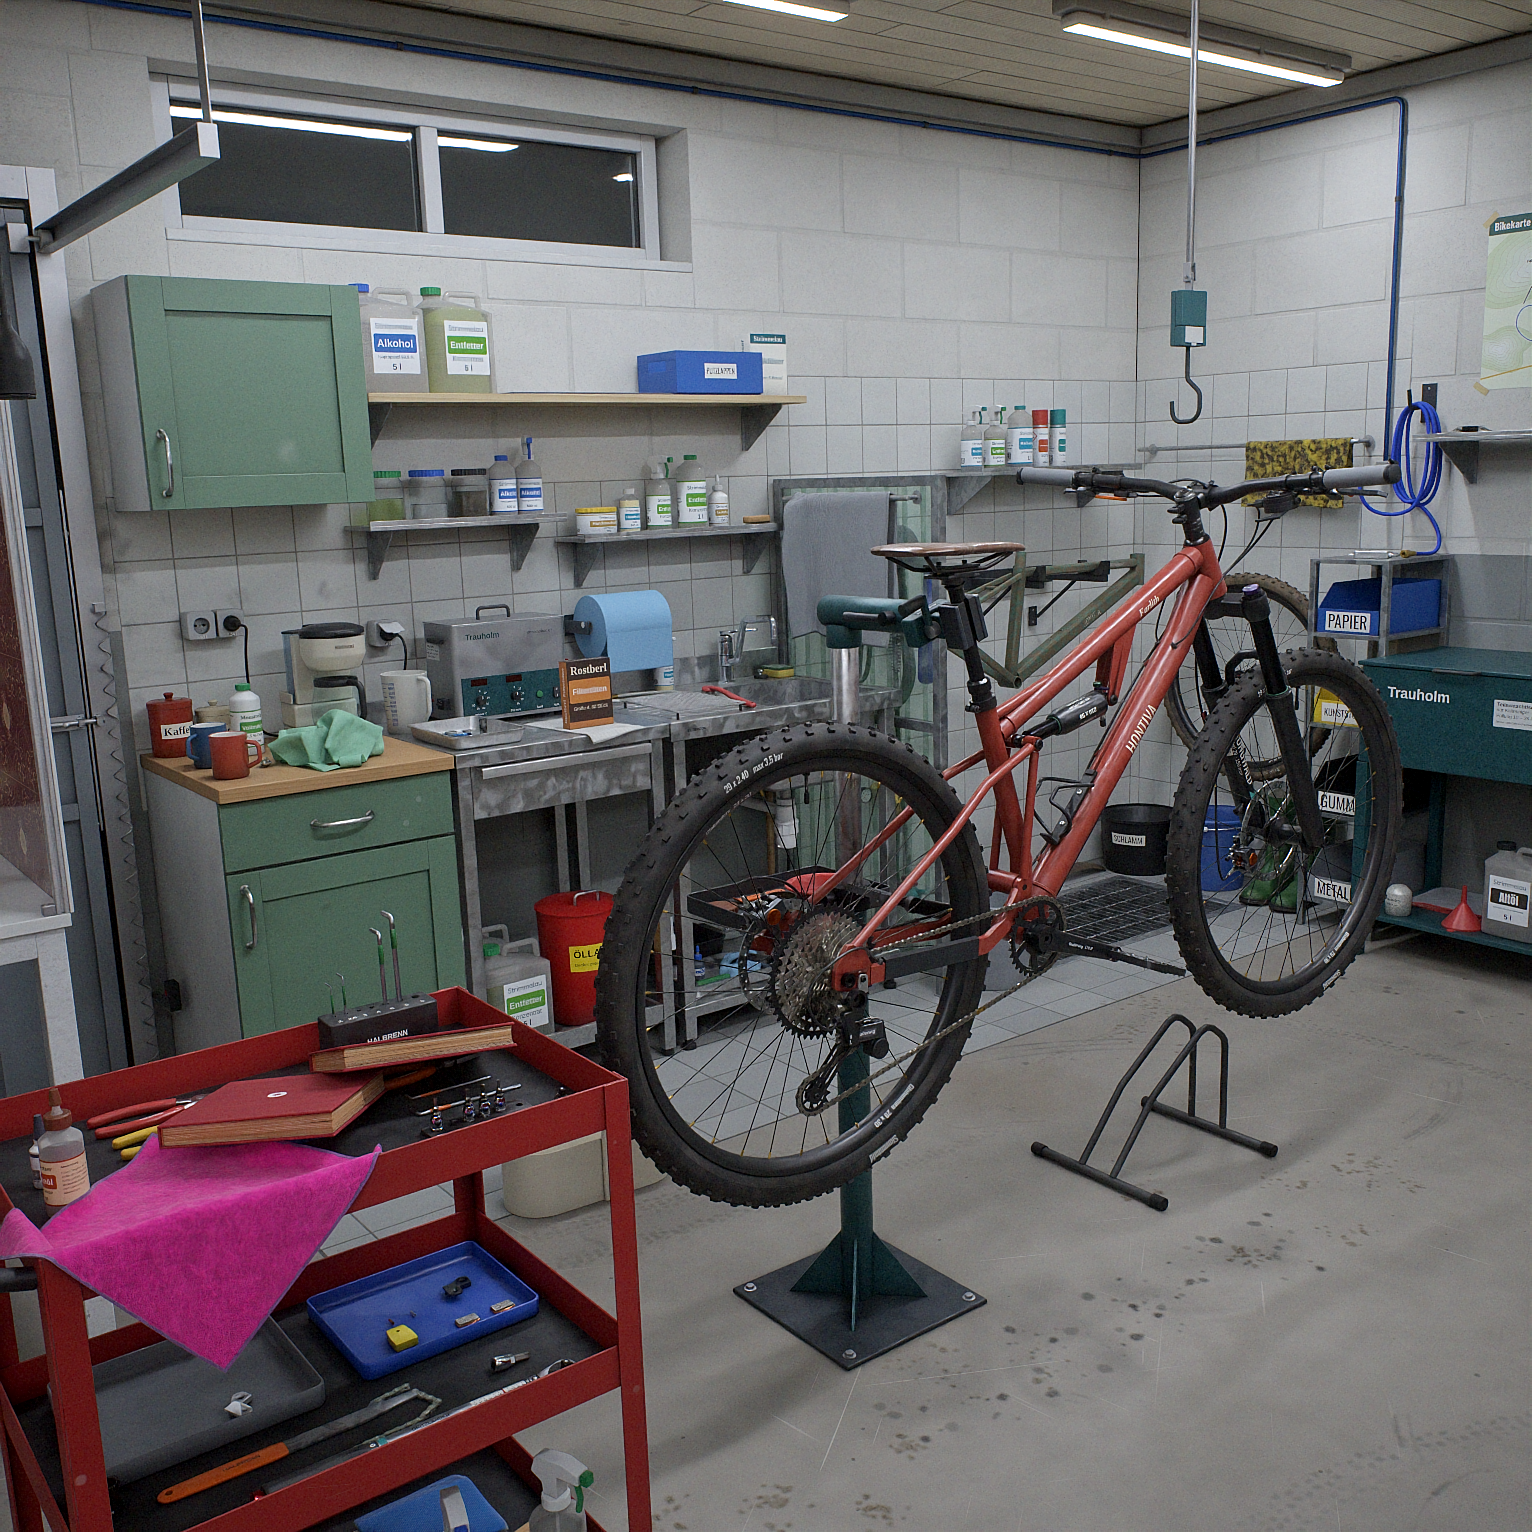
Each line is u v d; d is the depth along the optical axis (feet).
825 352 15.633
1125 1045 13.165
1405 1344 8.621
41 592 11.375
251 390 11.215
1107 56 14.736
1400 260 15.711
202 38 7.991
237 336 11.101
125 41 11.270
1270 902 16.962
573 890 14.685
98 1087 5.928
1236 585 17.267
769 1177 7.373
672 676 14.659
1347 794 15.740
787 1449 7.871
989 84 15.677
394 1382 5.963
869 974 7.278
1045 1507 7.371
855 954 7.204
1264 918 16.659
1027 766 18.367
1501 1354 8.496
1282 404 17.043
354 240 12.516
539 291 13.587
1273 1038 13.215
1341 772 16.376
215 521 12.150
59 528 11.323
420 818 11.495
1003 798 8.027
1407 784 15.944
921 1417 8.100
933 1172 10.910
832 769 7.268
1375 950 15.466
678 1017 14.197
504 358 13.472
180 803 11.319
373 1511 6.778
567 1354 6.115
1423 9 13.513
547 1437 8.033
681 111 14.211
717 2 12.659
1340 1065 12.585
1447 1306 8.990
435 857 11.617
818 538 14.603
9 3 10.784
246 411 11.214
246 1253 4.884
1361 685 9.862
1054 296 17.535
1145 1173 10.790
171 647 12.079
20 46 10.866
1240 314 17.305
